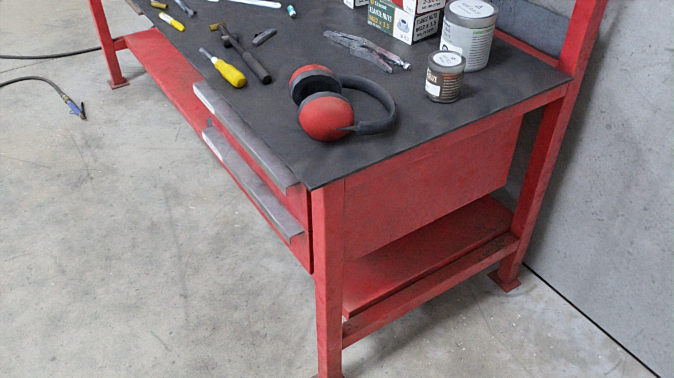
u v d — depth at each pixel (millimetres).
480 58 1182
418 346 1503
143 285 1656
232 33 1283
